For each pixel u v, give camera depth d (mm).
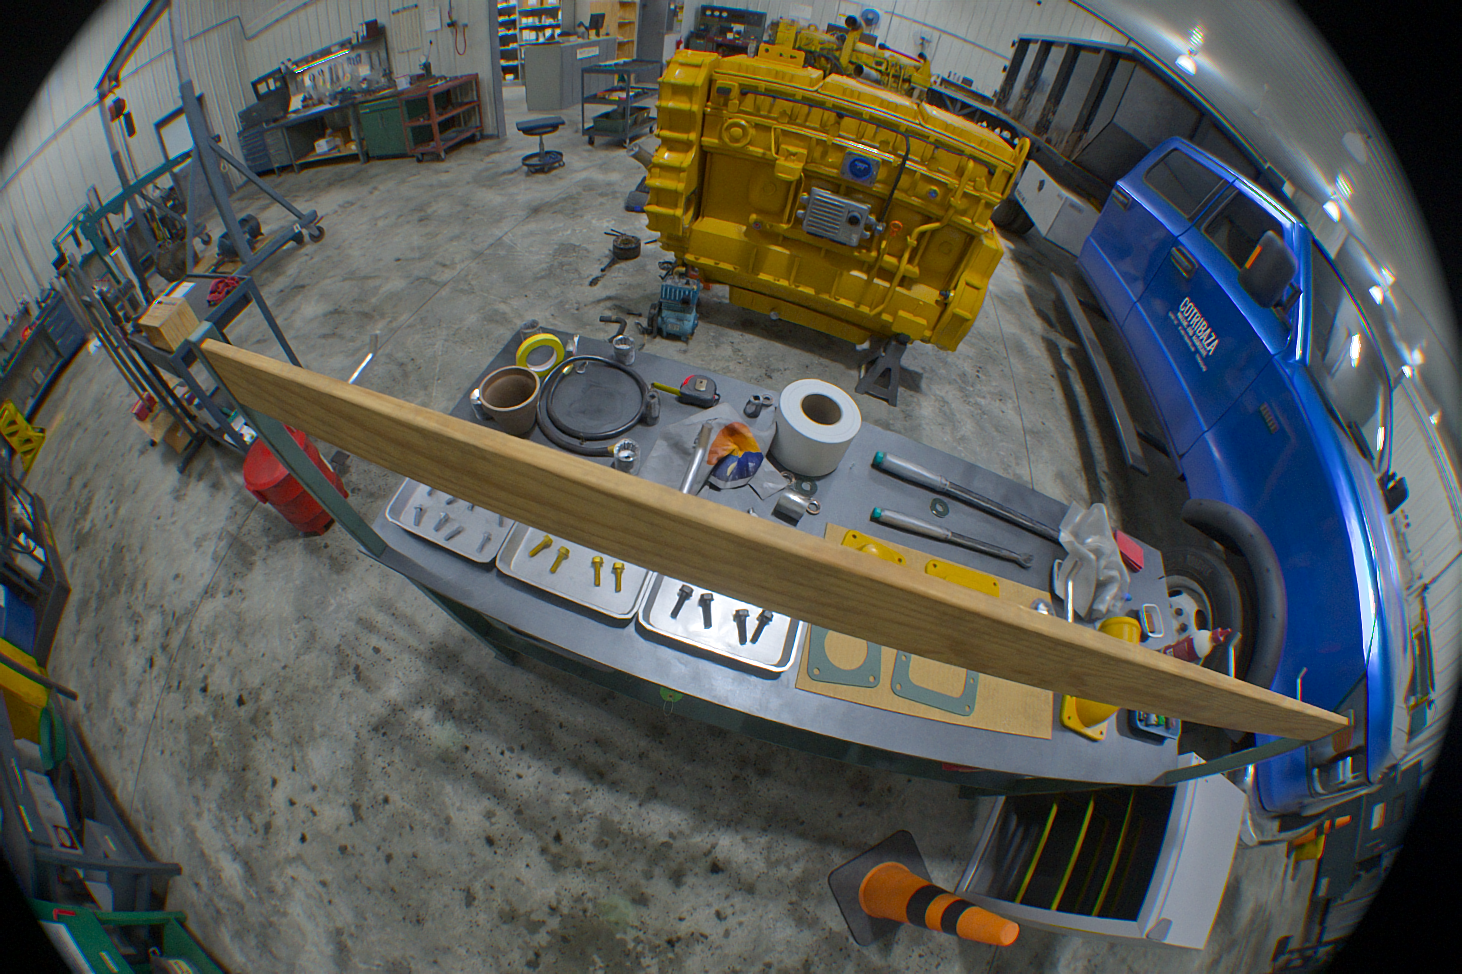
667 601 714
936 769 1109
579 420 881
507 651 1380
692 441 813
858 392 2257
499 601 685
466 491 306
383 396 257
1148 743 622
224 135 3138
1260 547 851
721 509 239
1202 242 1224
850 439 796
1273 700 192
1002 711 658
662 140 1543
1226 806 516
